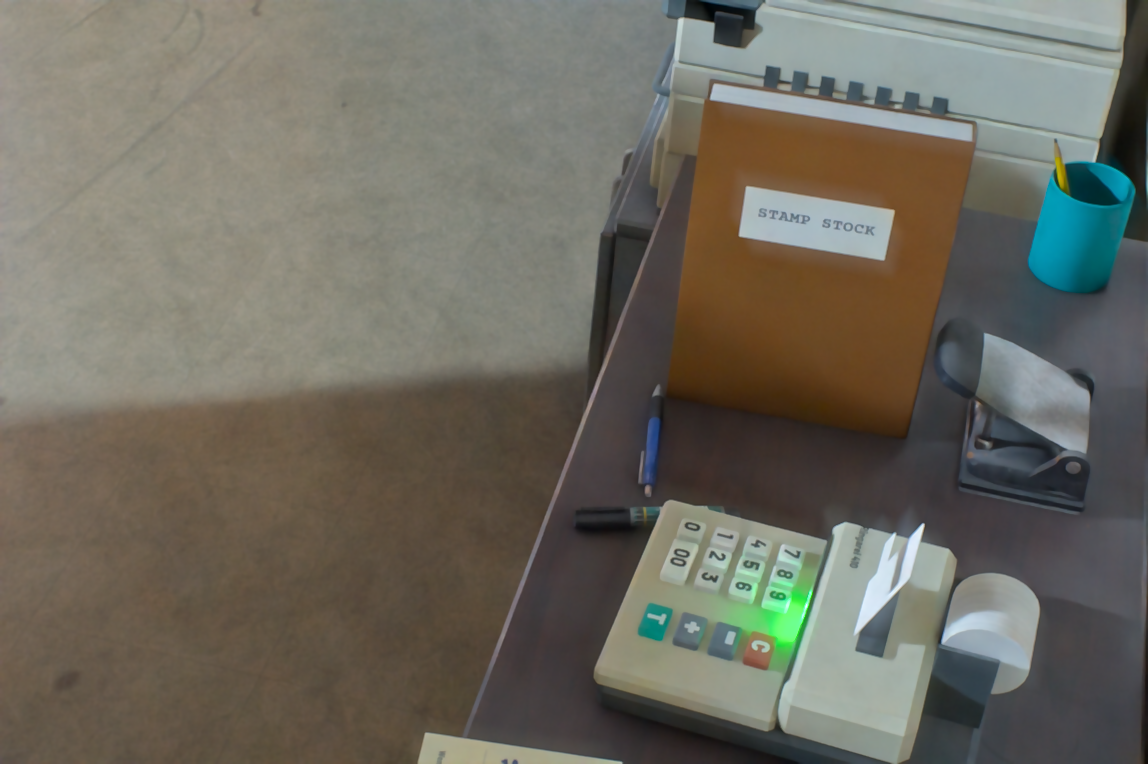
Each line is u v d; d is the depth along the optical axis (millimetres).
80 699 2313
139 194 3147
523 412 2790
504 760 1344
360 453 2695
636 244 2216
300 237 3086
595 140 3378
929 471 1621
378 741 2298
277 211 3138
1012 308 1812
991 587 1348
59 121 3300
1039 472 1572
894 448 1641
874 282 1557
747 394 1652
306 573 2506
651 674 1356
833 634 1361
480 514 2617
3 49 3472
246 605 2454
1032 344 1770
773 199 1526
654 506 1562
